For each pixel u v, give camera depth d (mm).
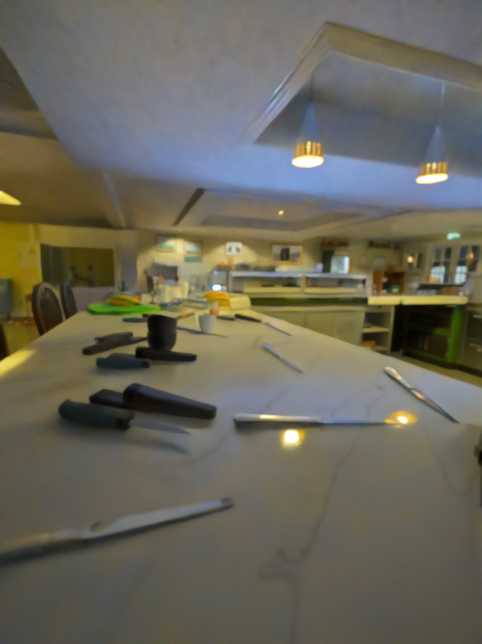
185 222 6742
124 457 337
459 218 6715
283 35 1298
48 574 207
